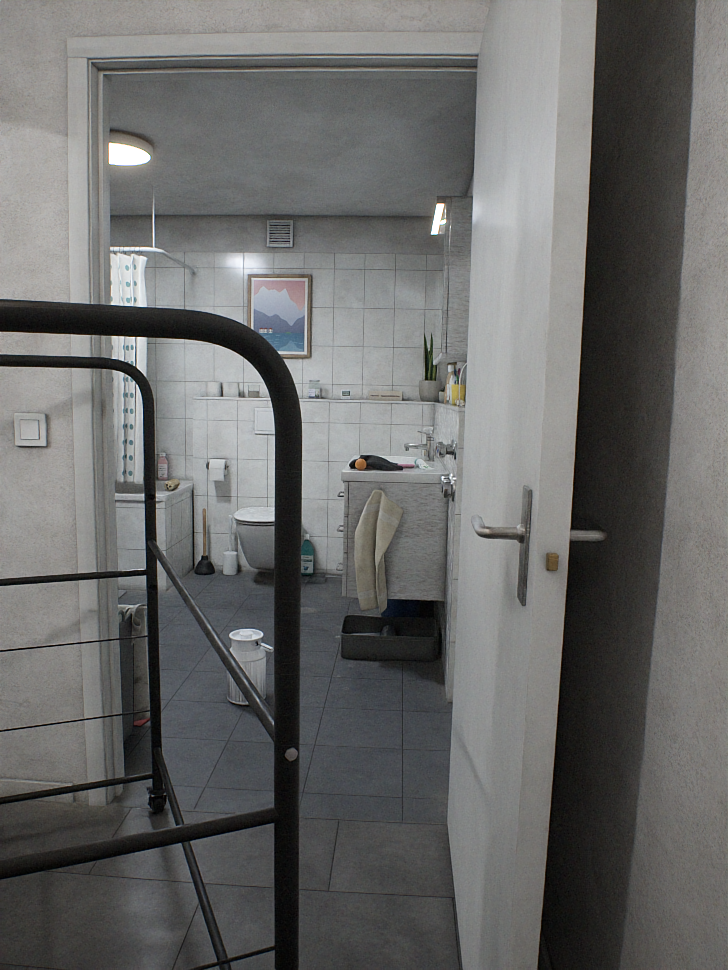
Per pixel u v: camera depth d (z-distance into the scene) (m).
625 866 0.998
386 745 2.442
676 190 0.884
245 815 0.796
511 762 0.968
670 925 0.826
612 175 1.166
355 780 2.213
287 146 3.315
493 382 1.285
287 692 0.784
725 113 0.745
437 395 4.597
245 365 4.782
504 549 1.098
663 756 0.877
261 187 4.003
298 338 4.732
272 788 2.155
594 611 1.213
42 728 2.021
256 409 4.627
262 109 2.874
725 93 0.745
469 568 1.614
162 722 2.568
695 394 0.817
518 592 0.931
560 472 0.837
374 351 4.727
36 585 1.963
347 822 1.990
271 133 3.148
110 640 1.877
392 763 2.322
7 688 2.010
